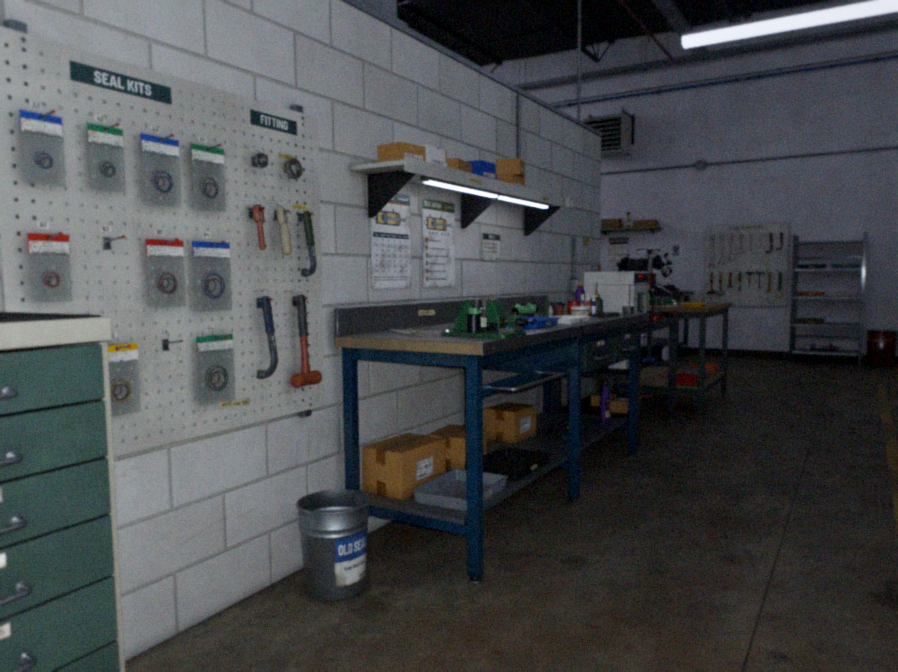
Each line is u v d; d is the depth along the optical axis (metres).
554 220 4.608
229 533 2.298
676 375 5.161
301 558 2.605
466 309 2.662
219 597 2.271
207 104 2.102
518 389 2.465
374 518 2.994
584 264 5.151
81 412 1.235
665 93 9.530
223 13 2.197
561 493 3.488
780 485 3.586
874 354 8.207
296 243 2.455
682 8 8.557
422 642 2.072
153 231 1.959
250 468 2.367
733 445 4.440
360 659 1.983
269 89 2.378
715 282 9.358
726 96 9.130
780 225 8.890
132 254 1.905
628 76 9.699
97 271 1.820
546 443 3.602
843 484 3.593
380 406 3.000
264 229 2.321
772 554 2.700
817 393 6.358
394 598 2.359
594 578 2.501
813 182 8.687
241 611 2.277
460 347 2.380
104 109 1.820
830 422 5.104
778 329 9.032
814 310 8.797
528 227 4.186
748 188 9.082
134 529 1.993
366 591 2.414
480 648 2.035
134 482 1.987
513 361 3.485
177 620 2.137
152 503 2.041
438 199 3.345
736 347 9.318
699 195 9.407
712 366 6.238
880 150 8.293
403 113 3.067
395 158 2.699
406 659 1.980
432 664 1.953
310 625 2.180
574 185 4.903
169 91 1.986
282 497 2.506
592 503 3.329
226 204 2.236
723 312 5.983
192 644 2.073
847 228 8.536
